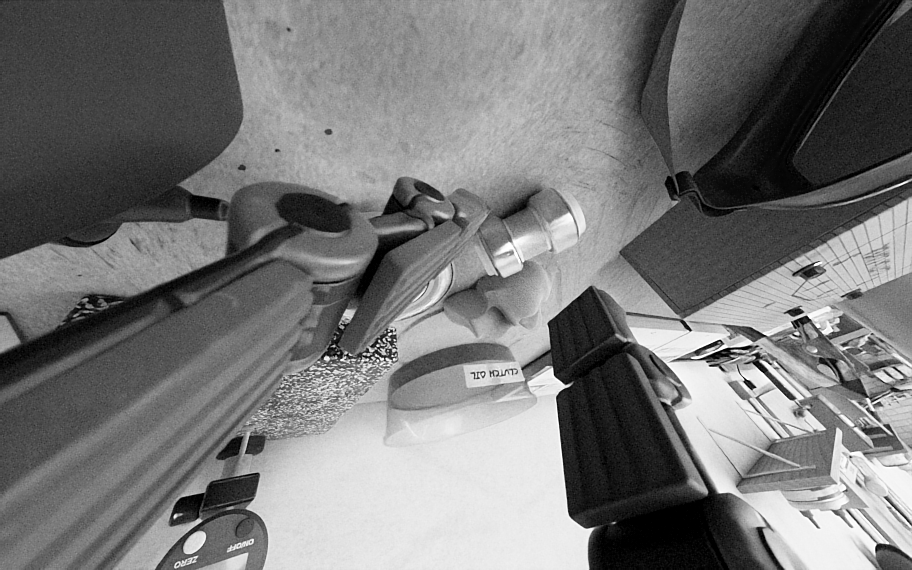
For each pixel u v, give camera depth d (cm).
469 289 19.2
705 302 15.5
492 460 40.8
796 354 35.7
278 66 7.7
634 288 26.9
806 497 62.9
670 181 13.3
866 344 324.2
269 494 26.4
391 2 7.3
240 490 19.0
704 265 15.8
